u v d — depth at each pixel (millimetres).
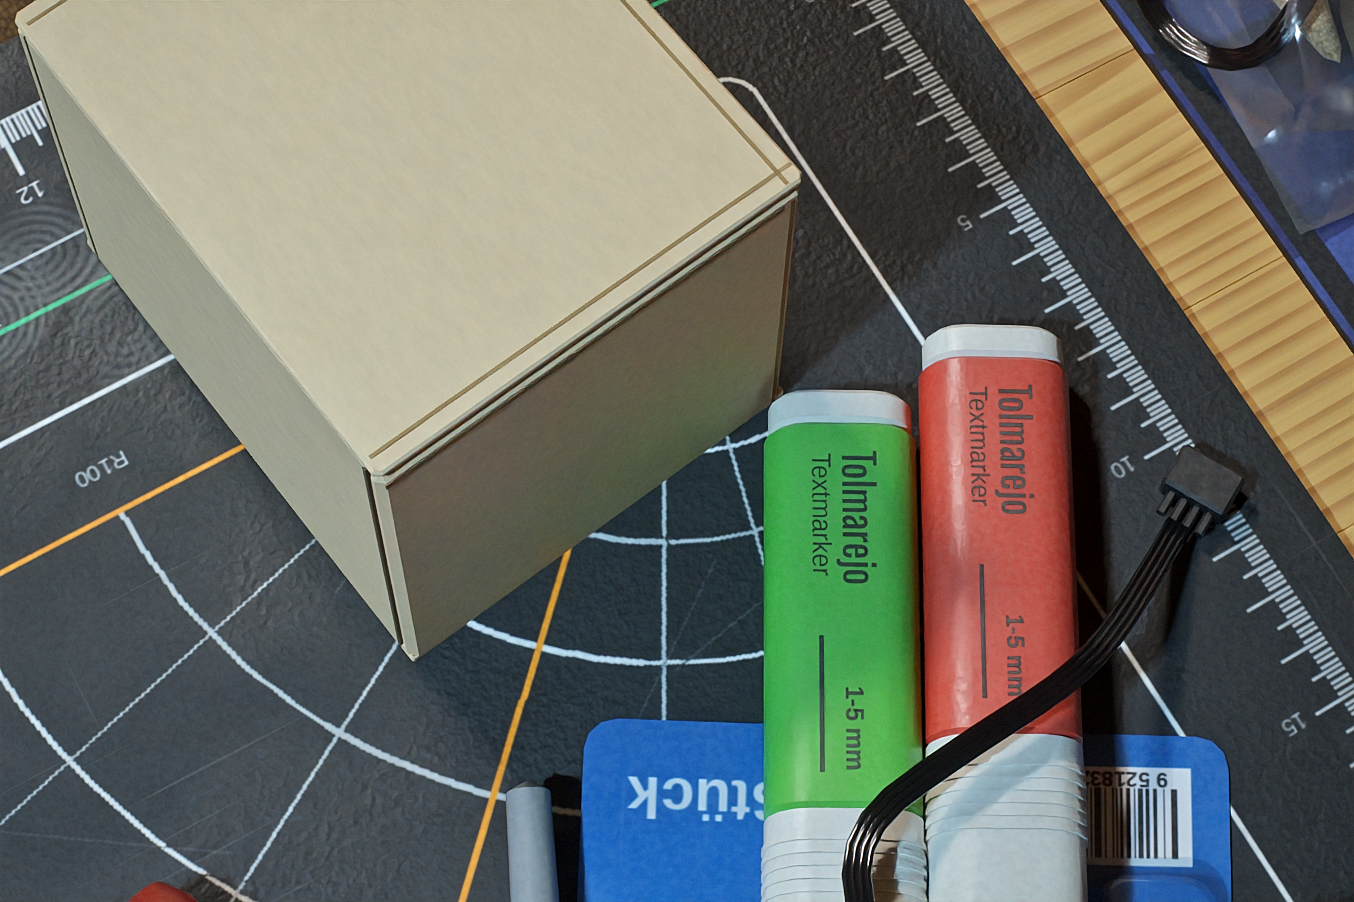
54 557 491
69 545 492
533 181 435
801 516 478
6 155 519
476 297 428
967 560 474
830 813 457
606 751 479
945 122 524
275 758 478
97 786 476
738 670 485
